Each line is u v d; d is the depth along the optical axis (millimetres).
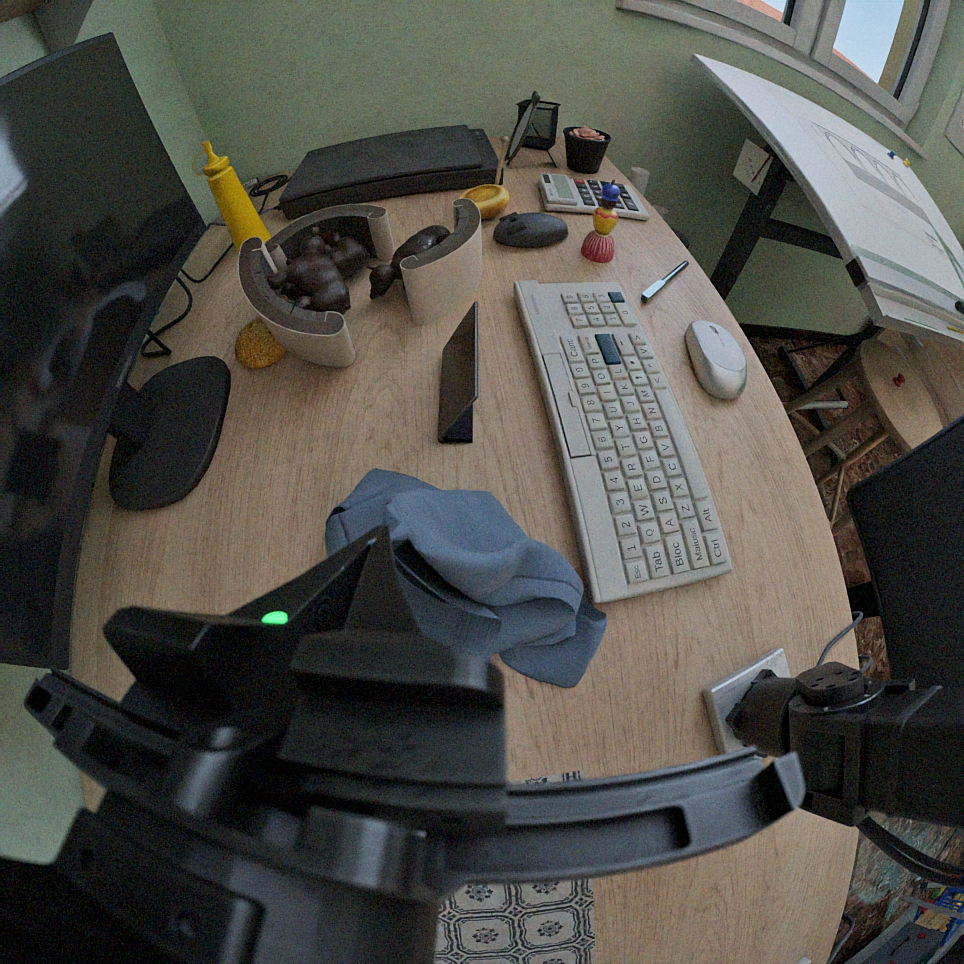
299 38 373
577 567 287
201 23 257
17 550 140
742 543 285
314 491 322
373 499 282
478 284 416
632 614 270
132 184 219
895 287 284
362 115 577
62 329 181
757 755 199
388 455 333
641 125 615
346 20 360
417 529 136
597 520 281
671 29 363
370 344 387
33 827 109
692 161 686
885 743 76
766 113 347
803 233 514
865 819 72
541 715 245
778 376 1250
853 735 93
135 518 319
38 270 142
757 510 296
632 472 297
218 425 347
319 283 322
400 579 269
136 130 193
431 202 511
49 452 178
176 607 282
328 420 351
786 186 684
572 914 171
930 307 293
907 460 334
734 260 608
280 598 79
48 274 153
